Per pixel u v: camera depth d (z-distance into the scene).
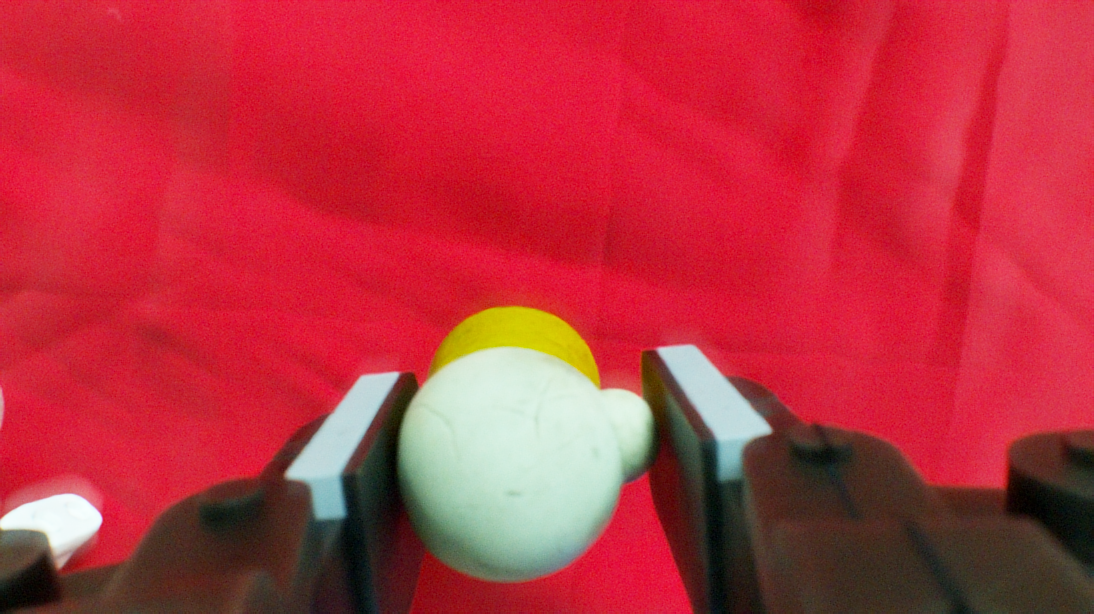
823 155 0.128
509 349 0.084
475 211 0.129
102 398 0.132
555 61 0.126
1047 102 0.128
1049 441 0.057
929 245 0.131
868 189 0.129
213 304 0.129
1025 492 0.053
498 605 0.138
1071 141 0.129
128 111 0.126
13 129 0.126
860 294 0.132
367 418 0.081
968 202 0.130
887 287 0.132
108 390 0.132
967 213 0.130
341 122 0.127
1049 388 0.134
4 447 0.133
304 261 0.129
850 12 0.125
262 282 0.129
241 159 0.127
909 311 0.132
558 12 0.125
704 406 0.075
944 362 0.133
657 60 0.126
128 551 0.136
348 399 0.089
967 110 0.128
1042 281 0.132
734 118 0.127
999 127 0.128
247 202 0.128
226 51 0.124
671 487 0.085
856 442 0.060
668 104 0.127
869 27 0.126
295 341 0.131
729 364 0.132
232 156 0.127
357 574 0.068
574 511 0.076
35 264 0.128
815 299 0.132
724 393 0.078
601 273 0.130
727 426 0.069
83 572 0.061
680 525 0.081
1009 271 0.131
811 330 0.132
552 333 0.112
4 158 0.126
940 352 0.133
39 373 0.131
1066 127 0.128
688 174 0.128
